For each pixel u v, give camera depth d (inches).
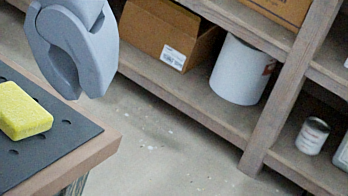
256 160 104.49
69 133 40.59
